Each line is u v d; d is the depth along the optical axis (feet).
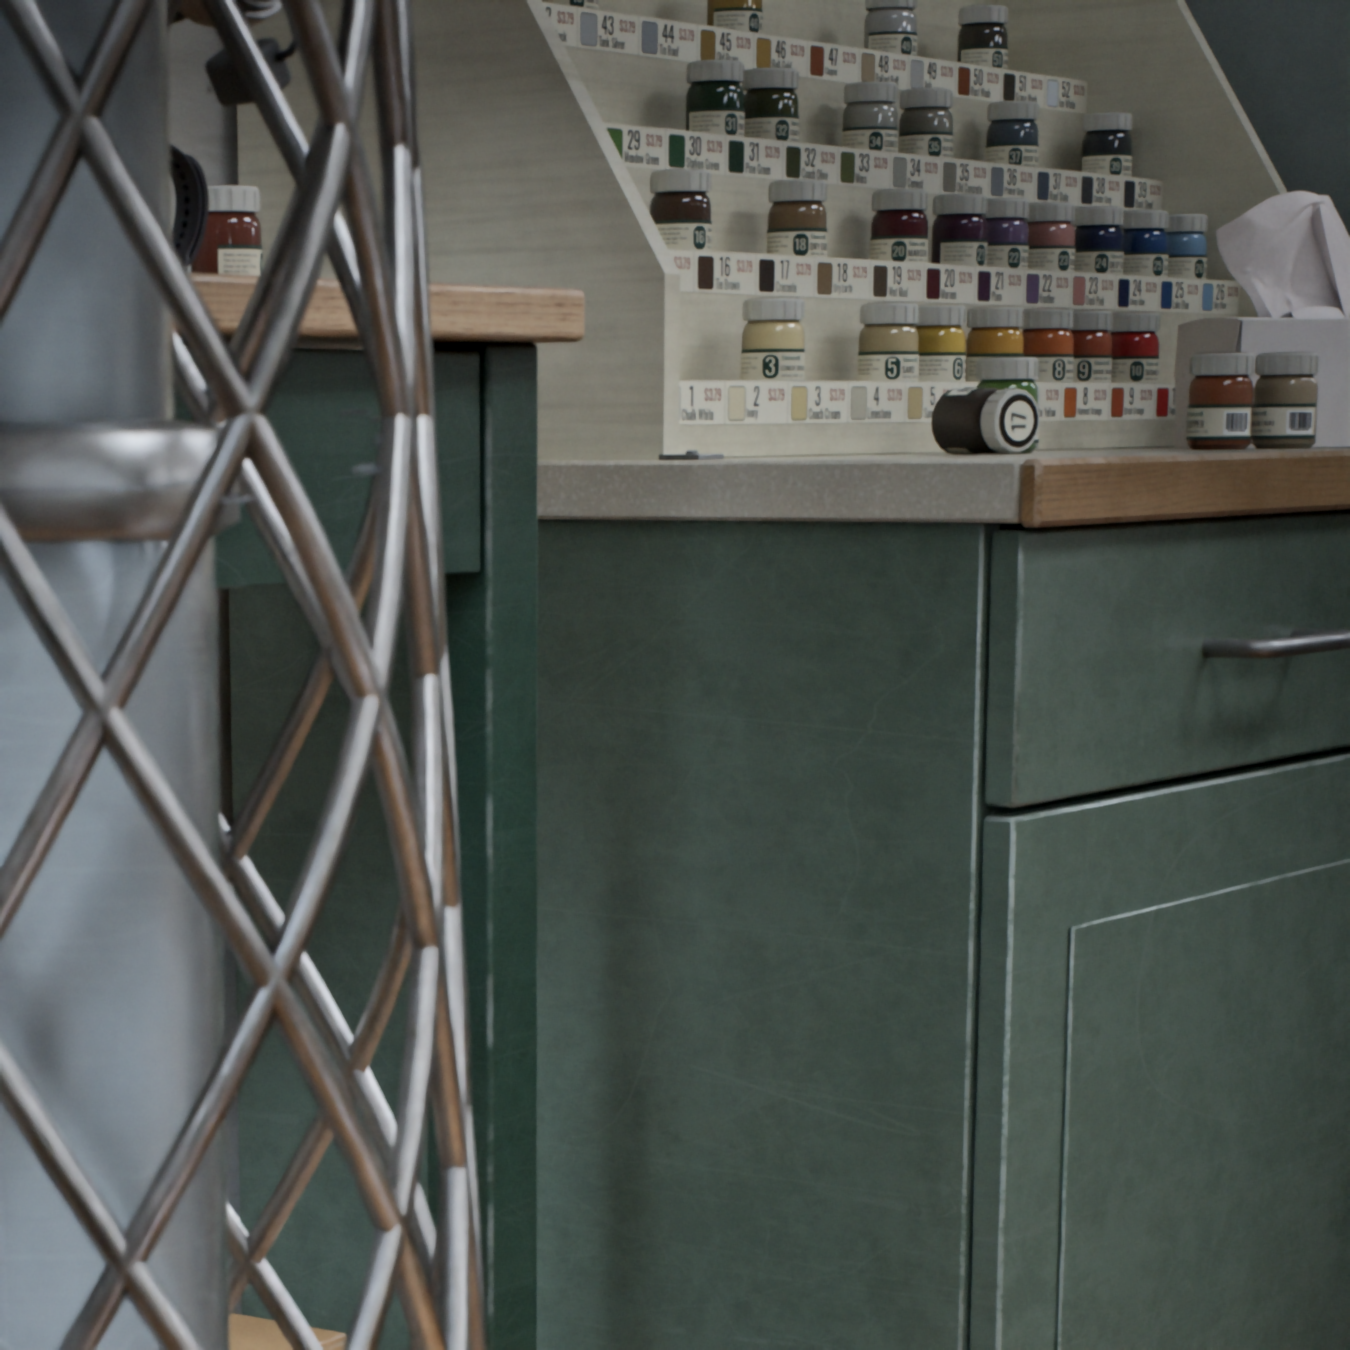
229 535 4.884
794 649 5.826
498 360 5.294
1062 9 8.304
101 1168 3.222
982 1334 5.840
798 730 5.848
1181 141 8.178
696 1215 6.147
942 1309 5.868
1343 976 6.714
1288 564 6.316
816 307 6.752
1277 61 8.853
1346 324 6.750
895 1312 5.927
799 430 6.383
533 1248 5.659
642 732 6.043
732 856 5.972
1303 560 6.364
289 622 6.488
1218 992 6.290
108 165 2.891
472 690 5.401
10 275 2.912
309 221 2.973
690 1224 6.159
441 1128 3.442
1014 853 5.655
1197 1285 6.376
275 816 6.589
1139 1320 6.206
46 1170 3.074
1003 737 5.625
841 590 5.752
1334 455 6.320
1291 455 6.186
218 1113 3.068
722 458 5.975
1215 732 6.170
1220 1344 6.486
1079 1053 5.896
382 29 3.155
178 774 3.176
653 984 6.119
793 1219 6.022
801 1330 6.052
